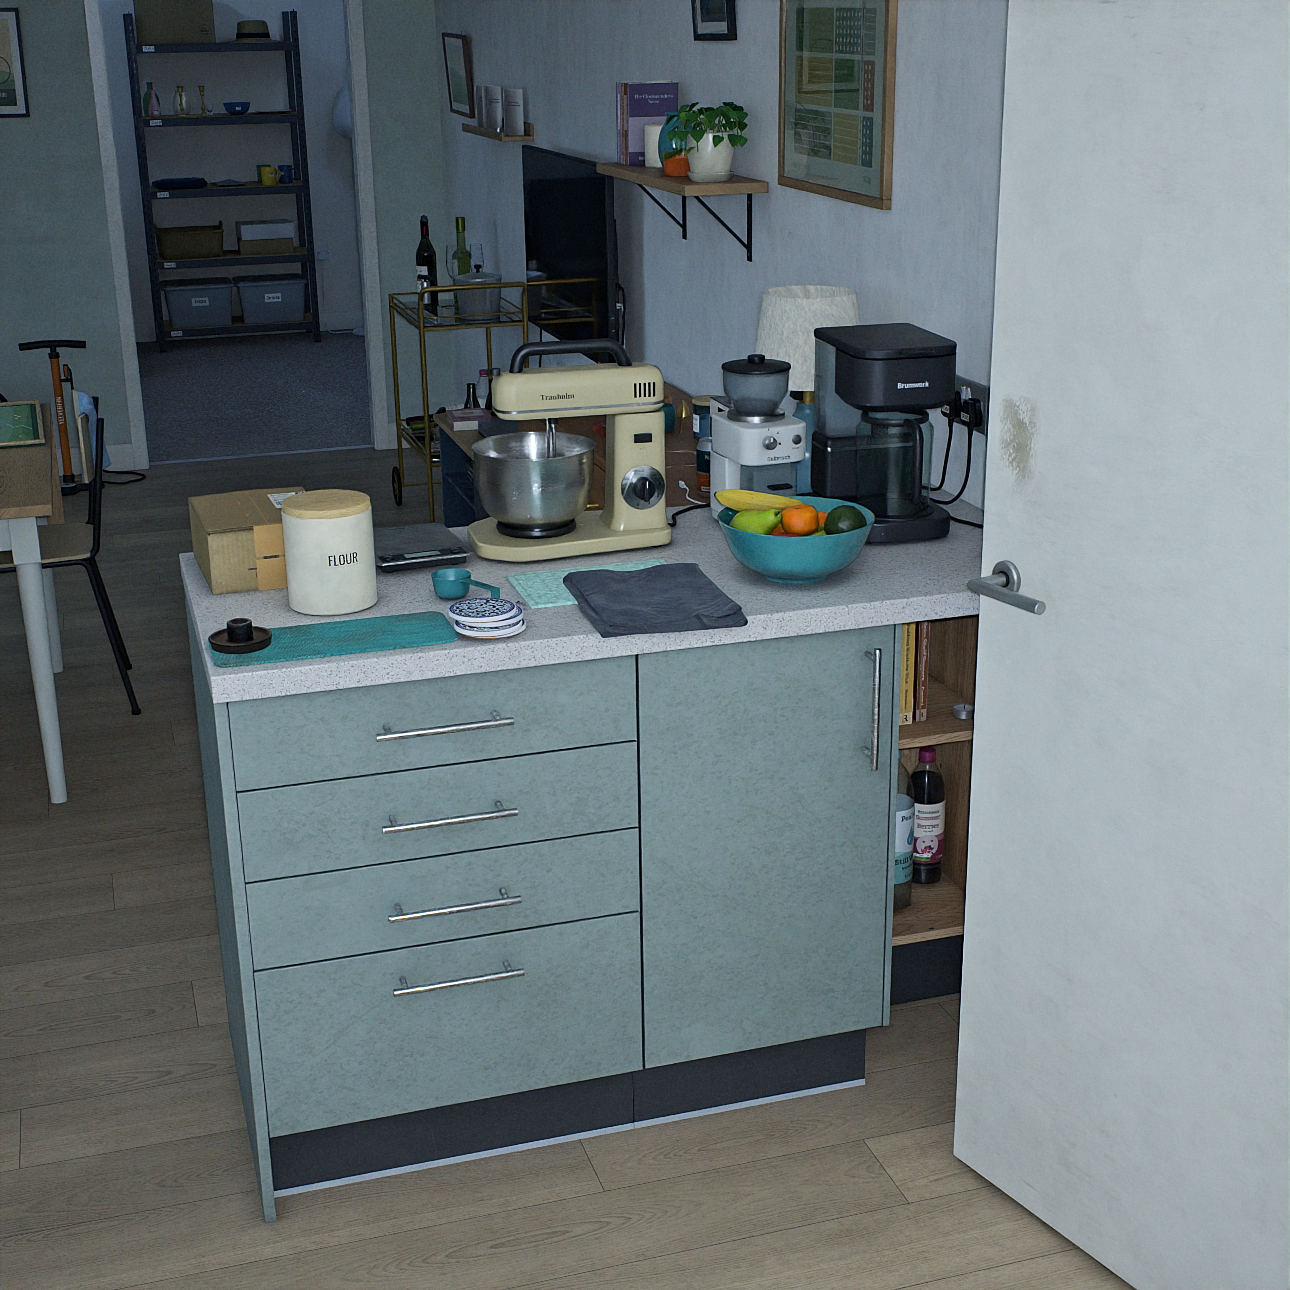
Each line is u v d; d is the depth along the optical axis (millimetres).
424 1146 2947
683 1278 2693
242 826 2614
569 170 5311
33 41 6991
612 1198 2877
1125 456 2352
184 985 3532
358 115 7414
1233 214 2137
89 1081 3217
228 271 10639
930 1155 2972
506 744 2697
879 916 2993
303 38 10364
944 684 3469
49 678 4264
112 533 6654
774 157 4059
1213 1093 2433
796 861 2912
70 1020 3414
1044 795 2606
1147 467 2324
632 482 3058
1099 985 2583
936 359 2992
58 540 4897
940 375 3003
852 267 3720
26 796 4405
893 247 3524
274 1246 2777
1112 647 2436
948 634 3428
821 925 2965
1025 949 2706
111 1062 3274
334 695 2594
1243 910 2327
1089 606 2458
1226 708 2288
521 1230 2805
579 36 5435
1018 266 2451
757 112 4127
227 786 2588
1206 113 2142
